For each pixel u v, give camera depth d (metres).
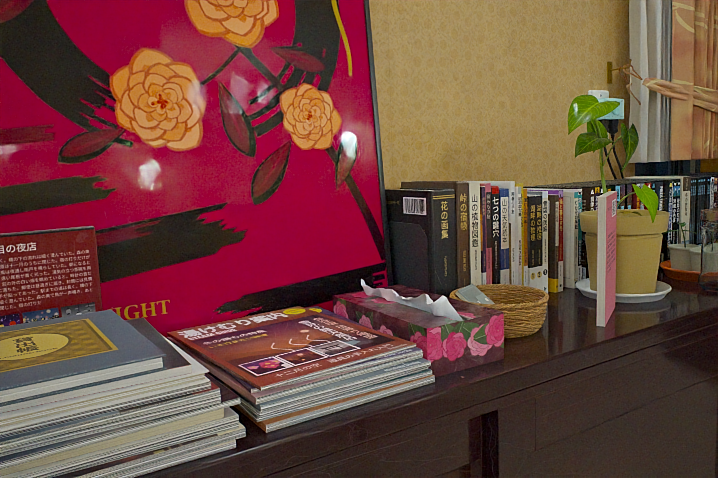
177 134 0.826
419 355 0.691
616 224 1.003
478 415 0.696
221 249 0.859
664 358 0.913
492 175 1.238
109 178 0.779
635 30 1.407
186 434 0.524
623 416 0.885
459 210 0.968
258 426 0.590
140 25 0.799
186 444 0.523
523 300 0.938
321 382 0.617
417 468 0.699
